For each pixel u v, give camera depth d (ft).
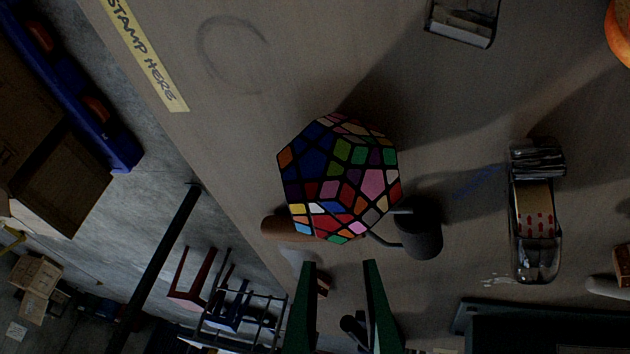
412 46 0.552
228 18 0.585
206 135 0.873
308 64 0.629
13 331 18.658
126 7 0.601
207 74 0.704
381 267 1.279
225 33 0.612
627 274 0.777
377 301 0.386
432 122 0.671
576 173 0.679
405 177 0.826
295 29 0.576
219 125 0.829
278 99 0.717
